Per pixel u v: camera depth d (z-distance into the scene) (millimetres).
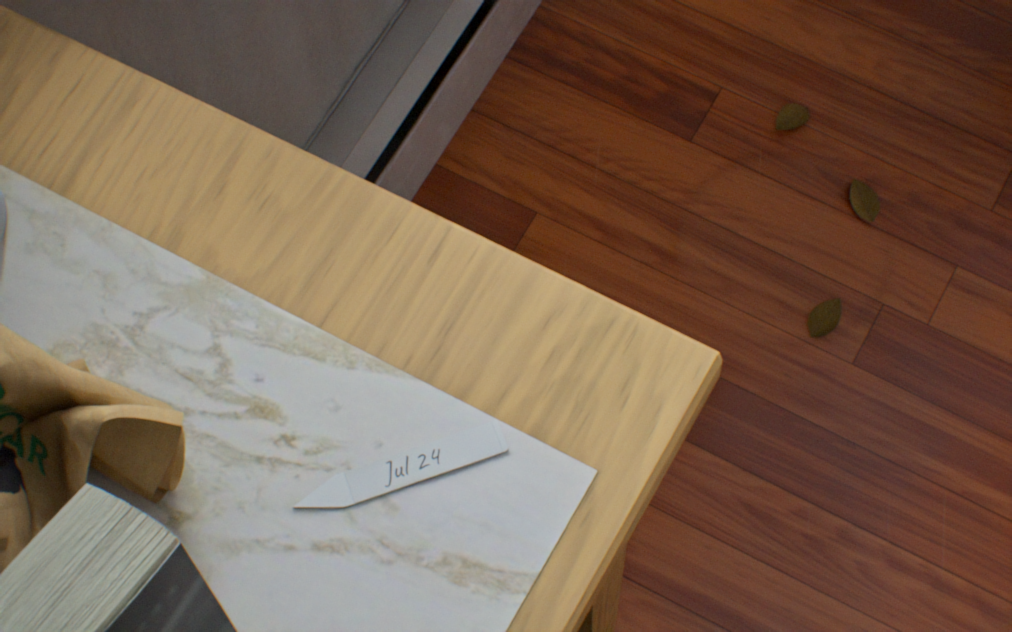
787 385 1709
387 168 1645
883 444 1681
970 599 1618
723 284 1754
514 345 863
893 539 1644
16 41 945
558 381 855
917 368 1710
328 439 847
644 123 1829
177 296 880
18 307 881
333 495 834
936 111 1822
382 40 1658
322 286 880
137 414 788
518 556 821
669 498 1669
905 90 1833
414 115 1695
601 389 852
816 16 1873
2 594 640
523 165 1815
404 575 819
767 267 1759
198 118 921
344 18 1570
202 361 866
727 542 1650
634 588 1636
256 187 903
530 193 1802
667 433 842
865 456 1677
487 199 1801
